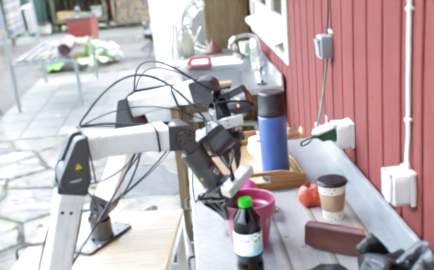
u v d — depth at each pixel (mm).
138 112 1706
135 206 4153
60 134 5991
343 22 1948
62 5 14379
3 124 6536
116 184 1801
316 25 2330
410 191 1464
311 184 1815
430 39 1300
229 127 1556
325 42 2099
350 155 2029
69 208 1360
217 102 1560
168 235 1882
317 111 2478
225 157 1620
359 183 1856
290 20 2851
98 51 9447
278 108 1913
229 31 4414
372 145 1775
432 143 1345
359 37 1794
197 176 1466
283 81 3146
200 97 1639
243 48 4077
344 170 2021
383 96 1631
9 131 6253
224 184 1397
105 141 1354
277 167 1963
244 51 4047
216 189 1457
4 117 6821
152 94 1688
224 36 4421
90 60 9138
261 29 3556
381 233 1619
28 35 13481
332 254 1531
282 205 1831
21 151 5573
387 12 1539
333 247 1524
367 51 1731
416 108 1413
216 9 4363
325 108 2321
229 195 1391
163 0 7138
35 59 6906
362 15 1746
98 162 5093
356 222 1686
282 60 3195
